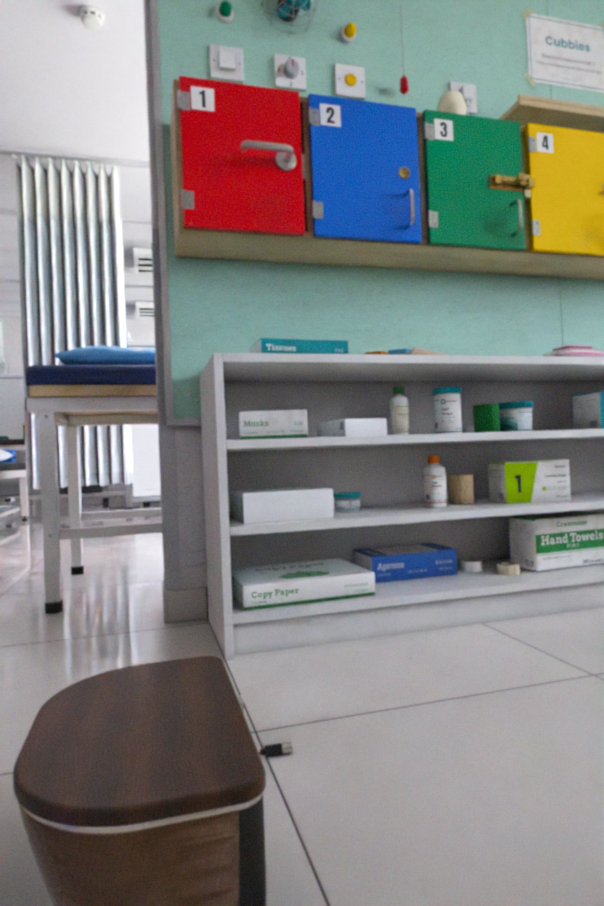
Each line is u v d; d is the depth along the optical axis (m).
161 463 1.436
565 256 1.543
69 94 3.172
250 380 1.433
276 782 0.700
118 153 3.788
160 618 1.473
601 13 1.796
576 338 1.744
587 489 1.718
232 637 1.145
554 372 1.513
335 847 0.578
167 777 0.432
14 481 4.658
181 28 1.446
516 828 0.596
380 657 1.121
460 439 1.298
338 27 1.560
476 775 0.697
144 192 4.341
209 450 1.280
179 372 1.426
